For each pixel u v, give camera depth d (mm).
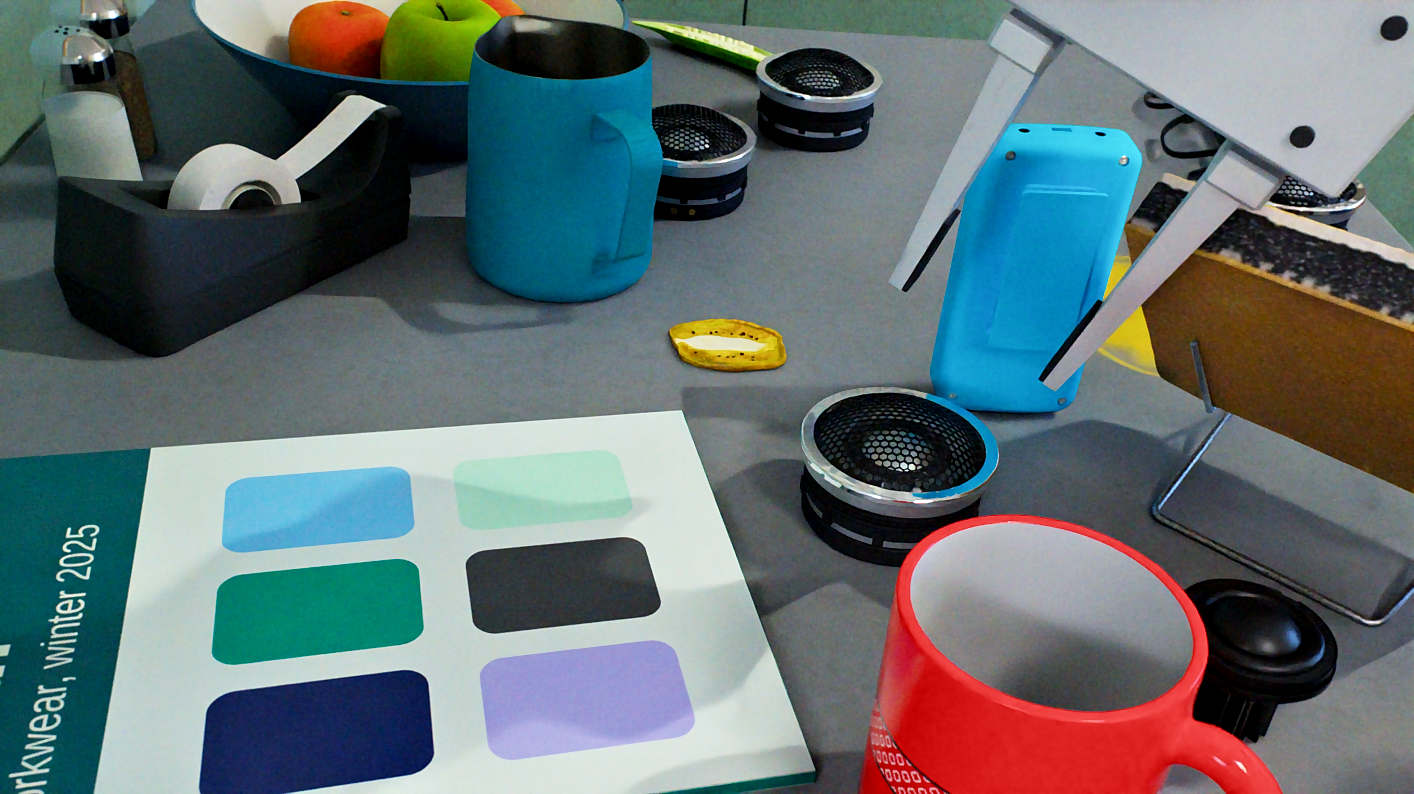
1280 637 448
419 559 502
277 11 848
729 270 710
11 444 550
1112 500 574
